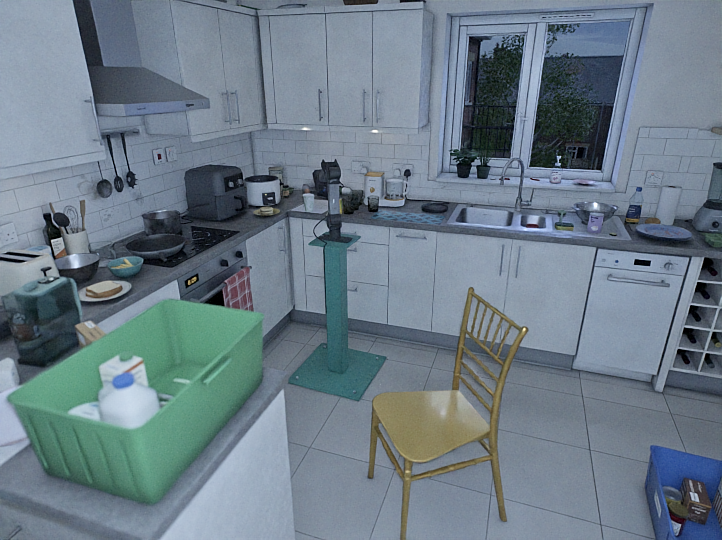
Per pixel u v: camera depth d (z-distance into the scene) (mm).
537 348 2987
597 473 2258
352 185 3636
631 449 2402
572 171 3301
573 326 2860
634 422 2587
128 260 2222
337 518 2029
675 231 2680
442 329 3161
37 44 1793
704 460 2063
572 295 2794
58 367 1119
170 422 1011
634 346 2792
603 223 2922
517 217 3039
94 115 2011
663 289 2627
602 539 1942
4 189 2042
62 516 1020
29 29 1760
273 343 3346
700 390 2832
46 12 1812
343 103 3112
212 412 1168
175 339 1484
